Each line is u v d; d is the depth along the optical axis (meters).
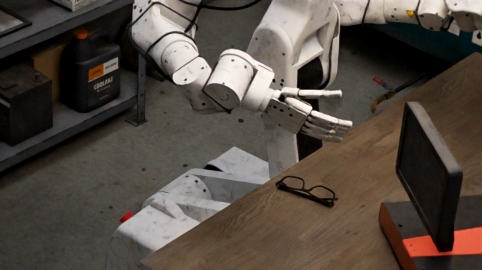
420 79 4.792
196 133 4.404
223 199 3.518
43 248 3.840
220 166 3.547
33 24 3.918
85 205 4.029
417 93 3.243
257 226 2.747
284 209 2.803
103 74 4.224
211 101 2.622
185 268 2.617
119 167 4.211
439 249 2.576
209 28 5.030
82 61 4.148
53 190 4.085
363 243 2.718
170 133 4.396
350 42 4.999
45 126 4.140
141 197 4.080
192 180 3.527
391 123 3.118
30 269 3.756
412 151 2.522
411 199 2.541
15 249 3.829
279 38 2.909
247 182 3.429
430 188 2.439
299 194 2.845
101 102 4.277
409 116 2.524
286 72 2.941
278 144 3.131
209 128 4.435
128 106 4.358
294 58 2.951
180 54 2.666
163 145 4.332
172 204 3.393
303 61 3.004
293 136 3.088
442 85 3.282
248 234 2.722
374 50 4.957
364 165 2.962
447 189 2.354
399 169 2.605
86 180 4.140
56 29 3.935
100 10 4.049
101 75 4.219
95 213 3.997
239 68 2.566
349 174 2.928
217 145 4.350
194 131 4.414
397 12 3.058
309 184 2.887
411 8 3.037
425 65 4.882
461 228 2.650
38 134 4.132
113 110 4.306
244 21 5.094
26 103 4.027
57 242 3.867
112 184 4.130
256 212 2.788
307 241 2.713
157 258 2.639
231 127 4.448
